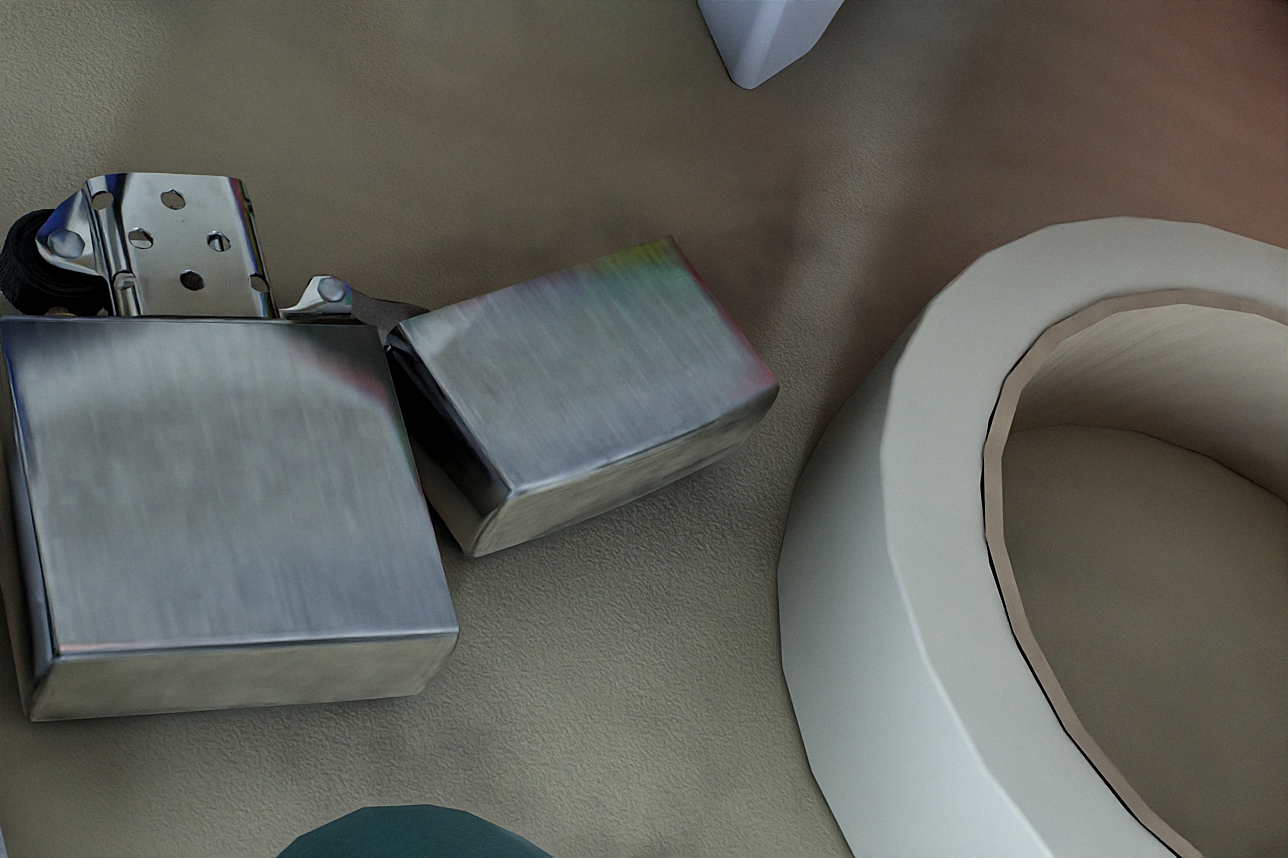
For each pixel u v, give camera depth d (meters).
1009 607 0.227
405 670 0.214
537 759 0.225
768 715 0.239
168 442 0.210
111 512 0.203
